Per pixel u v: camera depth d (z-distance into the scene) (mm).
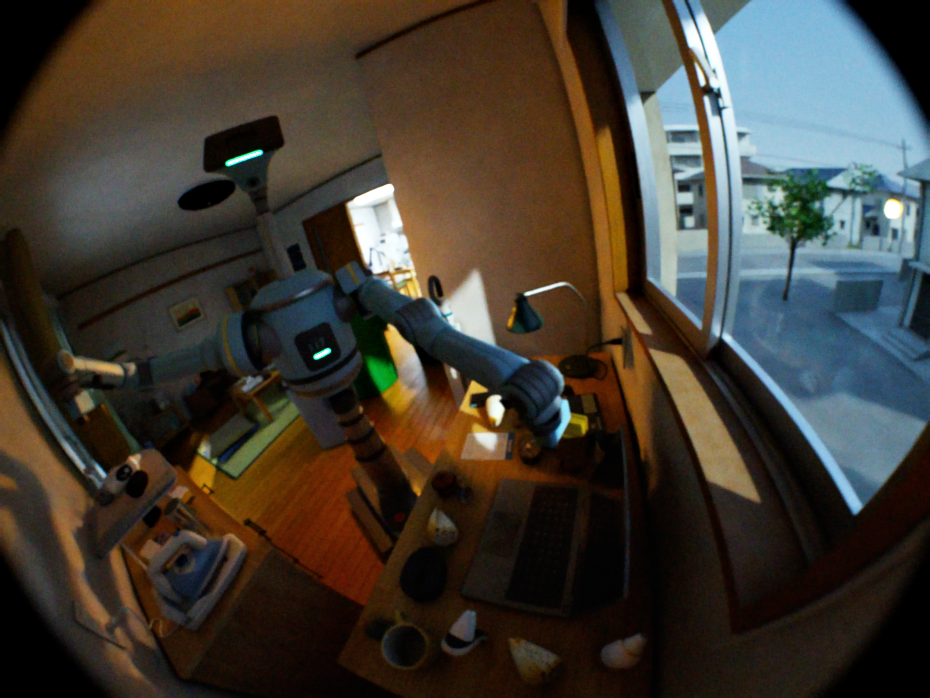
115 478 363
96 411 318
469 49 844
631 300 733
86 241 918
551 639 295
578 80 600
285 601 441
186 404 2736
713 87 194
